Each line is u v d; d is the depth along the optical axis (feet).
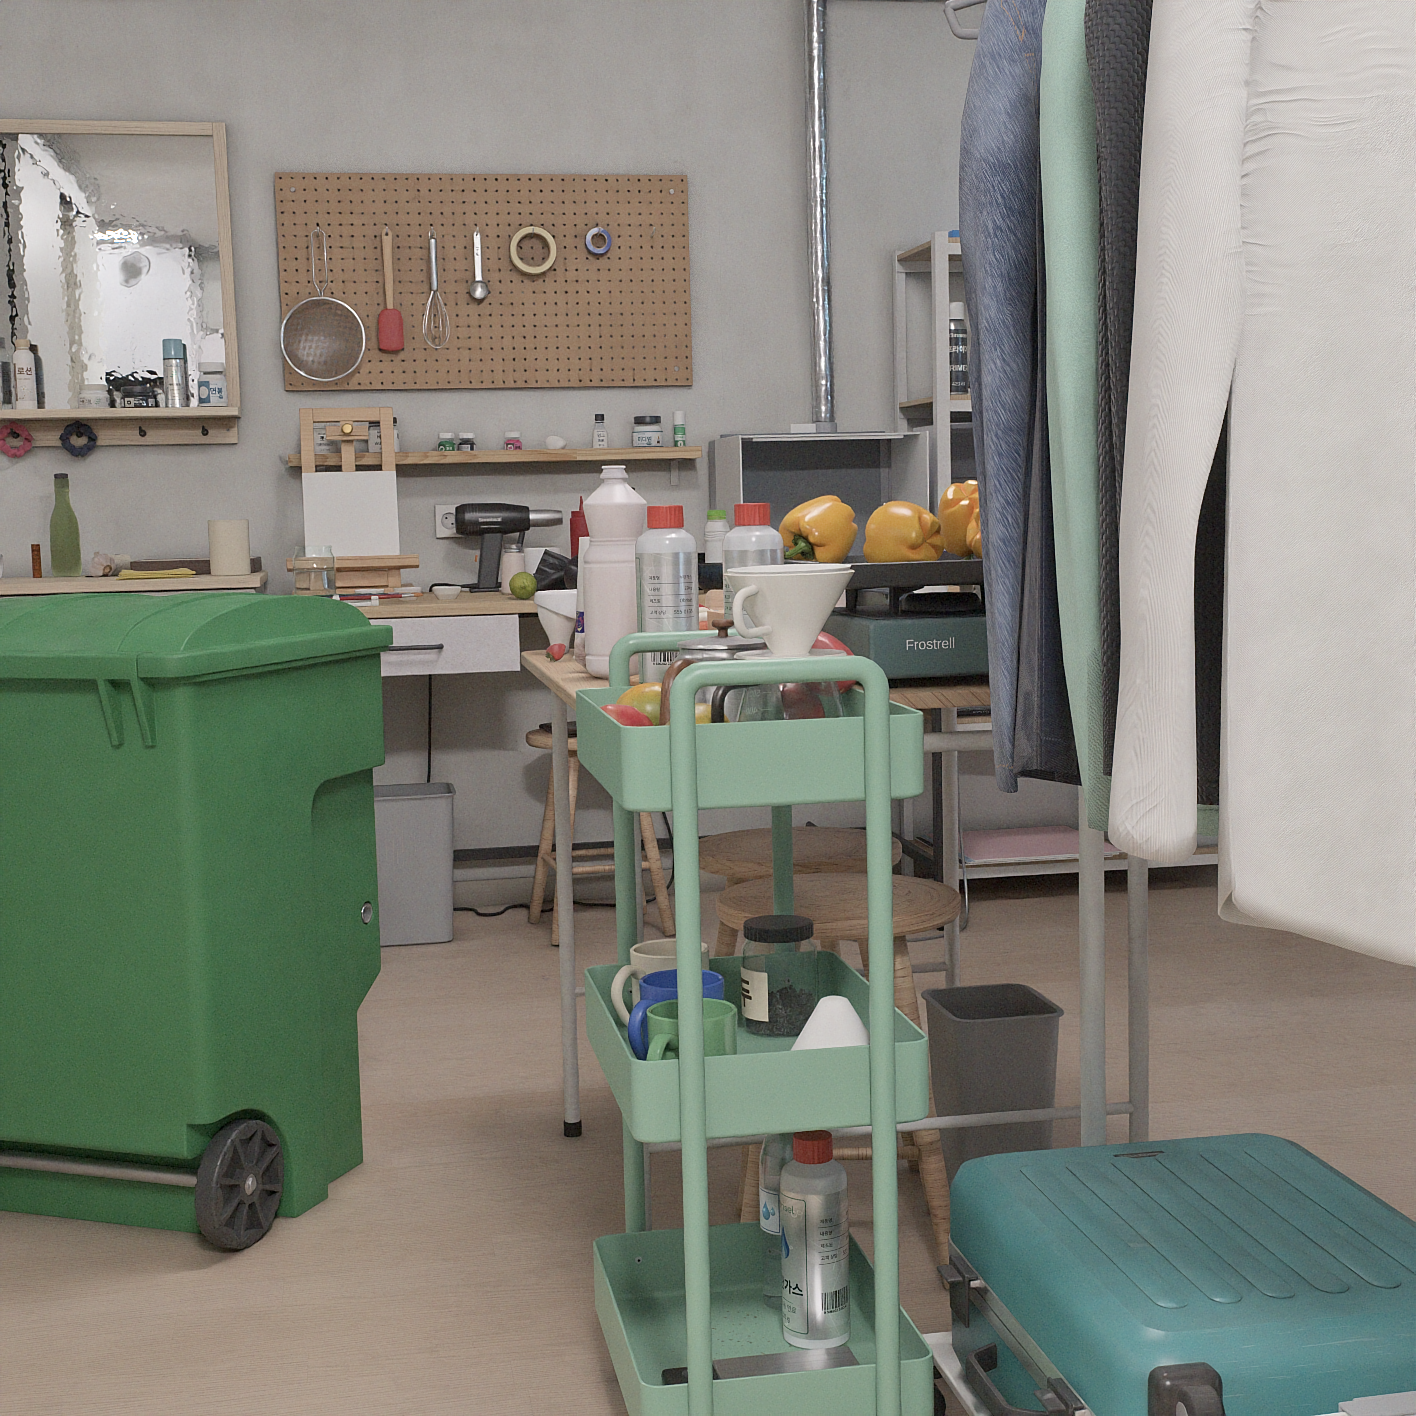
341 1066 9.223
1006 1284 5.725
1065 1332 5.252
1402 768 3.847
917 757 5.730
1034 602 4.844
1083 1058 6.596
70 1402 6.986
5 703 8.211
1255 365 3.870
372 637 9.139
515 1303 7.723
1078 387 4.377
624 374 15.115
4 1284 8.069
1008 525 4.950
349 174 14.608
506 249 14.864
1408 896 3.862
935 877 14.061
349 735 9.061
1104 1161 6.200
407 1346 7.359
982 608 7.693
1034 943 13.609
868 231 15.403
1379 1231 5.554
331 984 9.129
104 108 14.317
